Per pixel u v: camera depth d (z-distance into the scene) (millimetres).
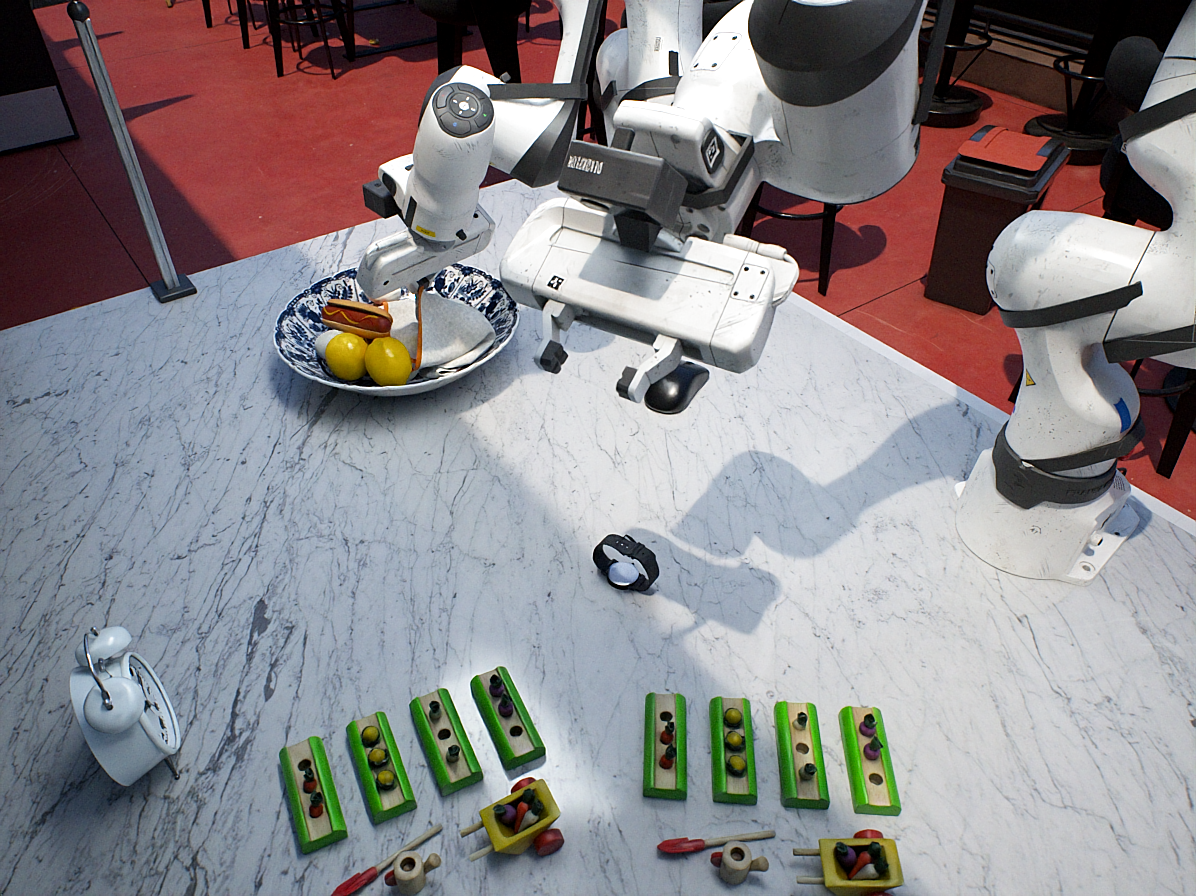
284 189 3621
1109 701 889
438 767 819
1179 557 1035
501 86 1047
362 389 1167
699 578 1015
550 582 1011
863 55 515
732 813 803
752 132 623
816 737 840
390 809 791
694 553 1044
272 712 885
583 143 551
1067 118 3969
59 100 3909
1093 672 916
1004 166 2606
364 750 831
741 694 898
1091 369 889
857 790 802
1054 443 917
